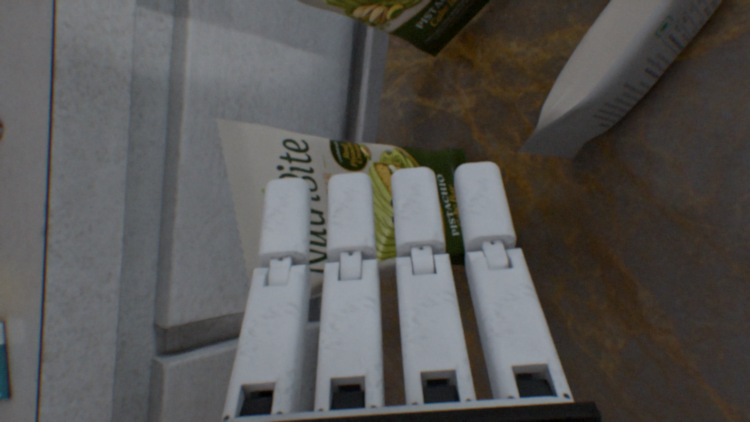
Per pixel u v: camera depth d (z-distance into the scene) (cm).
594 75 24.1
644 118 29.6
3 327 32.3
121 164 31.2
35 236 29.5
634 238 30.0
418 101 38.4
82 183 29.8
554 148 28.6
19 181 30.6
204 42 35.3
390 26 30.9
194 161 36.1
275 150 22.9
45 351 29.7
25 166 30.1
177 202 35.8
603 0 30.7
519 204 34.0
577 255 31.9
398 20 30.7
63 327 30.2
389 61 39.9
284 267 15.7
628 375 30.4
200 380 39.3
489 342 13.0
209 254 38.1
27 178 29.9
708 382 28.1
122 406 37.0
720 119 27.5
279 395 12.2
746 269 27.0
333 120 45.5
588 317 31.6
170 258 36.3
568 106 24.6
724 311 27.6
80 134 29.3
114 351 32.7
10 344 31.9
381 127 40.5
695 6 24.2
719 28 27.4
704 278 28.0
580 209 31.7
